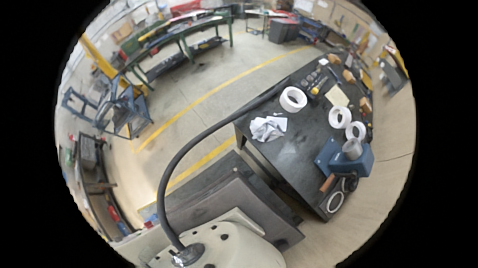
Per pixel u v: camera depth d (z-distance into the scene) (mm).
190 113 1431
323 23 1679
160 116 1440
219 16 1316
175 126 1368
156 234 136
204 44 1818
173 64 1619
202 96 1527
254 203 258
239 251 68
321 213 236
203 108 1451
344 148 222
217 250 79
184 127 1358
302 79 446
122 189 957
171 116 1429
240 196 269
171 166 235
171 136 1317
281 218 231
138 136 1321
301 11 2062
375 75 442
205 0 1844
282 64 1771
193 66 1822
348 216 138
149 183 1064
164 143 1283
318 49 2194
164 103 1526
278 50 1982
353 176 167
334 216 209
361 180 229
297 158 338
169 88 1642
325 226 196
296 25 1691
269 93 415
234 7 2637
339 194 246
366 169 129
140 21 1166
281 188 774
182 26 1112
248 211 249
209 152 1232
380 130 251
